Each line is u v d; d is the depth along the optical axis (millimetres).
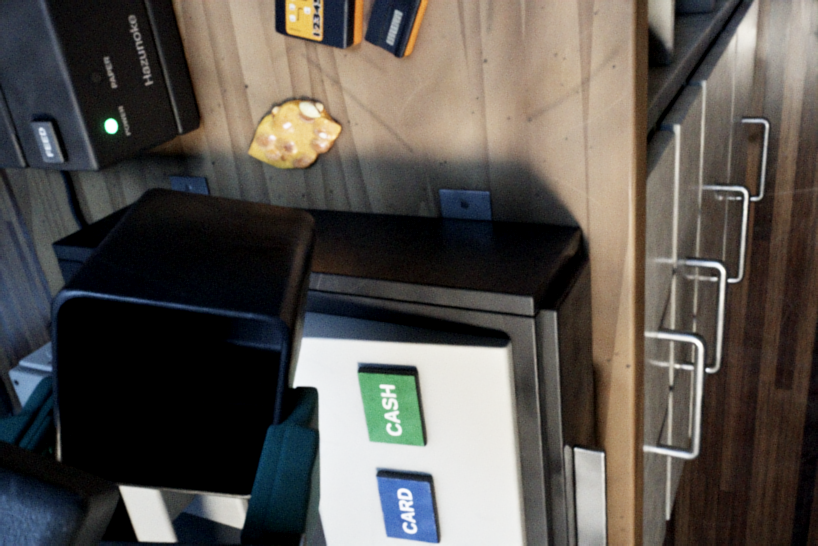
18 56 531
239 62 598
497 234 536
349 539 576
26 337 2674
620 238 524
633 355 562
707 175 850
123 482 256
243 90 609
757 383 1562
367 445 529
